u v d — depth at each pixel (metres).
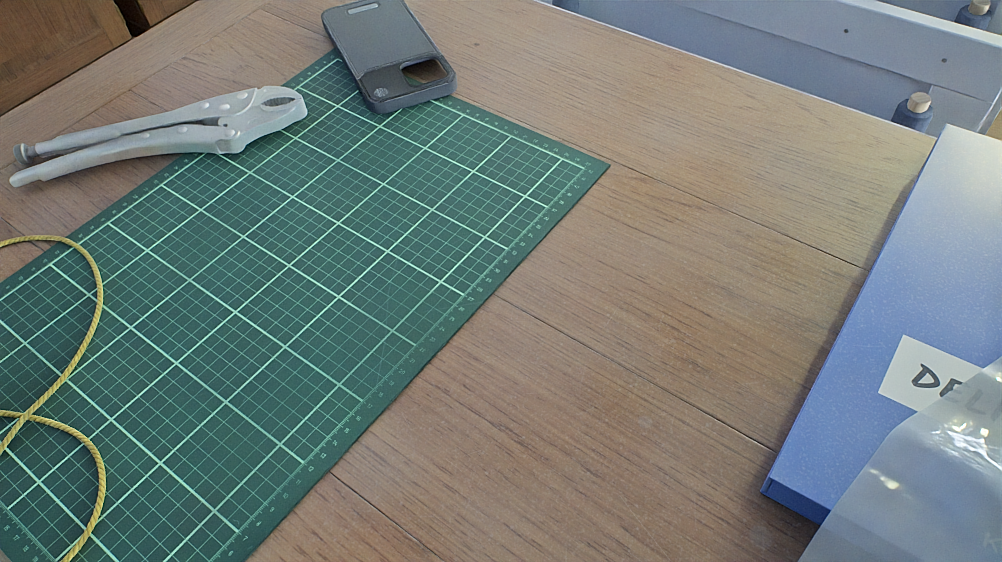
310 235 0.538
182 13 0.745
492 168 0.571
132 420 0.450
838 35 0.754
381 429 0.439
